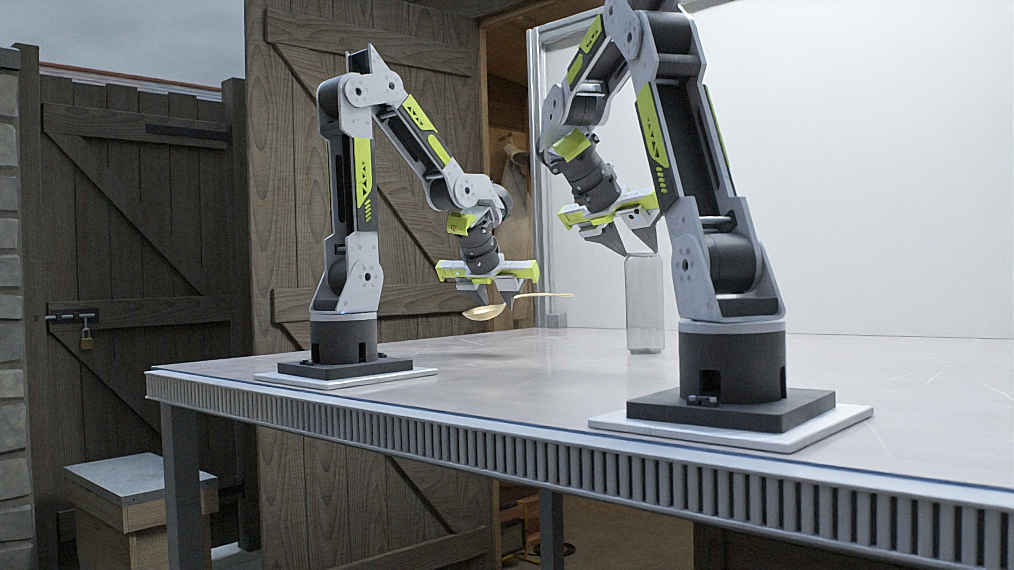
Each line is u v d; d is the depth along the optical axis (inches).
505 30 128.00
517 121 155.49
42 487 96.19
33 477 95.46
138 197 107.65
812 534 20.16
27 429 93.13
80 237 101.96
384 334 88.91
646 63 30.70
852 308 60.40
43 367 96.64
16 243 92.52
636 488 23.95
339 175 44.98
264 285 79.65
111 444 104.44
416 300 90.87
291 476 81.29
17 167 92.72
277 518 80.19
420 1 107.12
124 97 106.28
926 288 56.57
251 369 49.03
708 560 77.80
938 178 55.76
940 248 55.82
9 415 91.14
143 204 108.15
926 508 18.16
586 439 25.94
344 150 44.91
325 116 44.06
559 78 80.09
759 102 65.20
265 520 79.34
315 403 36.12
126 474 88.29
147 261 108.49
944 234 55.60
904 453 21.78
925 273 56.59
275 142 80.55
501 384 39.06
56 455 99.28
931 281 56.32
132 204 106.24
